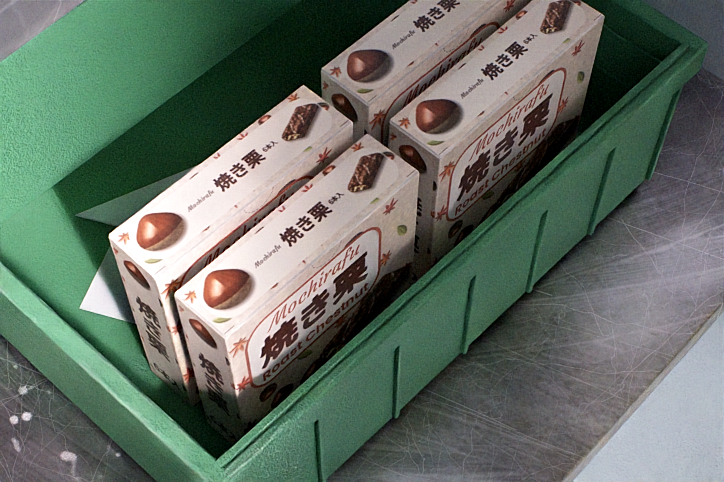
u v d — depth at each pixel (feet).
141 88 2.806
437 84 2.286
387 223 2.233
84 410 2.515
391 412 2.505
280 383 2.335
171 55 2.811
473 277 2.324
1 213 2.718
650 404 3.315
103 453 2.526
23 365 2.623
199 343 2.161
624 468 3.227
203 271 2.093
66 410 2.572
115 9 2.570
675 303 2.691
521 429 2.549
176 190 2.173
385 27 2.353
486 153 2.359
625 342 2.646
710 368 3.367
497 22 2.436
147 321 2.323
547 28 2.350
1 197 2.683
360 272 2.285
